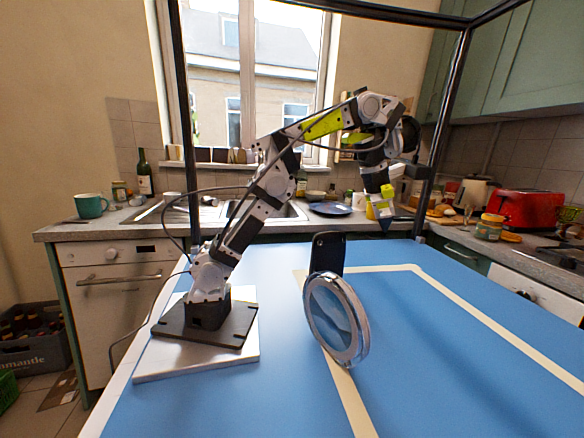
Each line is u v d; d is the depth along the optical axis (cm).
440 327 57.1
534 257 84.0
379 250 96.8
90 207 98.3
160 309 58.2
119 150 135.0
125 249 94.1
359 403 39.4
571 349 54.4
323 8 75.8
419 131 46.9
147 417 36.5
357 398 40.2
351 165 166.3
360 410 38.5
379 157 47.1
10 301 143.3
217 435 34.5
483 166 151.8
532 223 109.4
